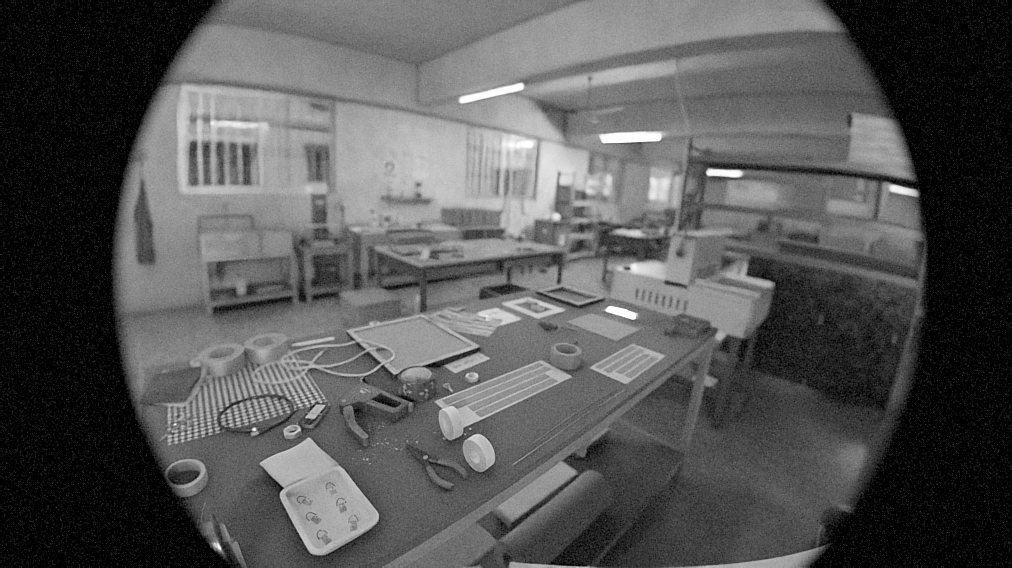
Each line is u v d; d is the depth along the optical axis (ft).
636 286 8.298
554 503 4.100
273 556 1.504
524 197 23.288
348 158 15.005
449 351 3.878
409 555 1.775
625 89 18.164
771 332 9.073
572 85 18.328
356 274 16.217
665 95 18.422
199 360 2.975
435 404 2.994
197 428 2.292
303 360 3.509
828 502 5.083
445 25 11.944
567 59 10.362
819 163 7.854
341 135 14.578
